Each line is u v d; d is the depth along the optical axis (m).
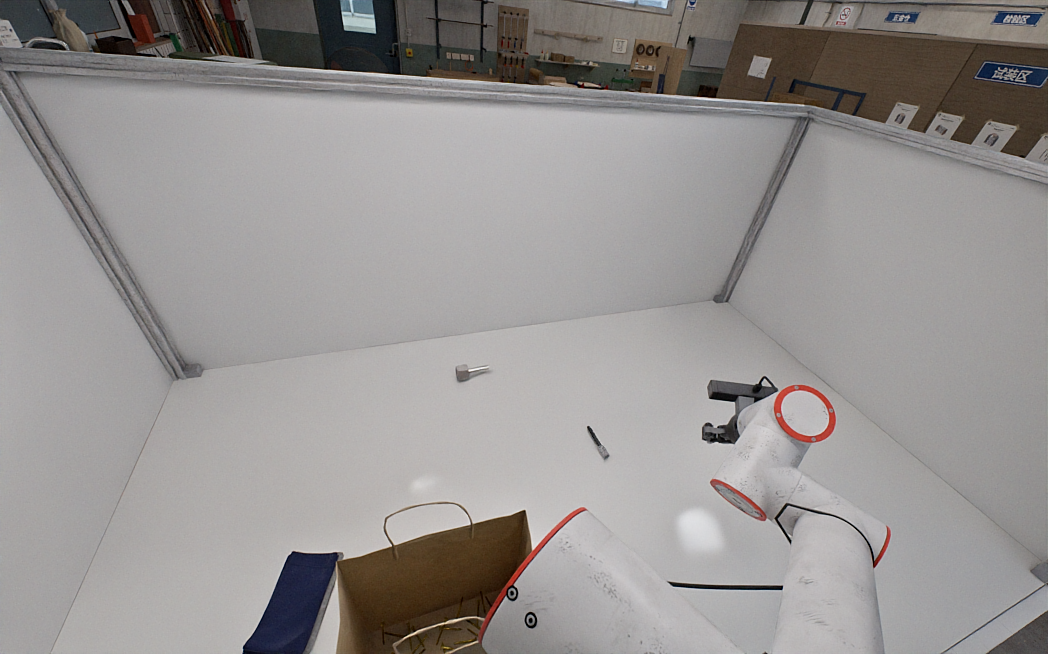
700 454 1.069
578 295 1.430
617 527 0.889
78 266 0.801
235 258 0.974
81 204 0.792
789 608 0.350
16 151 0.697
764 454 0.546
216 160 0.848
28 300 0.680
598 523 0.296
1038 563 0.927
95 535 0.752
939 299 1.045
